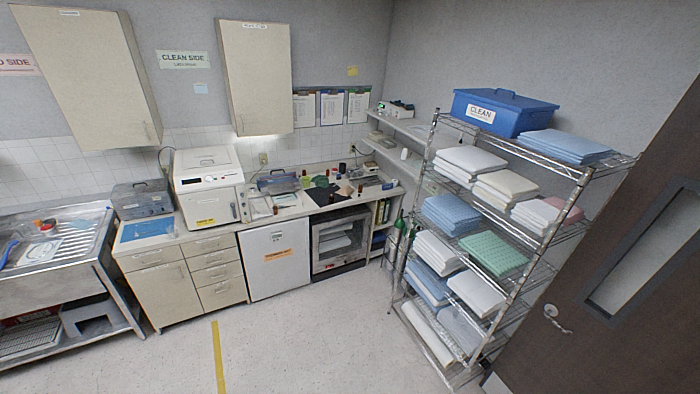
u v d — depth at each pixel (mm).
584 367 1332
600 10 1136
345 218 2448
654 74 1037
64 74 1372
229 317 2337
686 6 940
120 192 1845
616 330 1184
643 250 1164
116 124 1569
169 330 2206
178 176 1673
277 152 2441
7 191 1751
